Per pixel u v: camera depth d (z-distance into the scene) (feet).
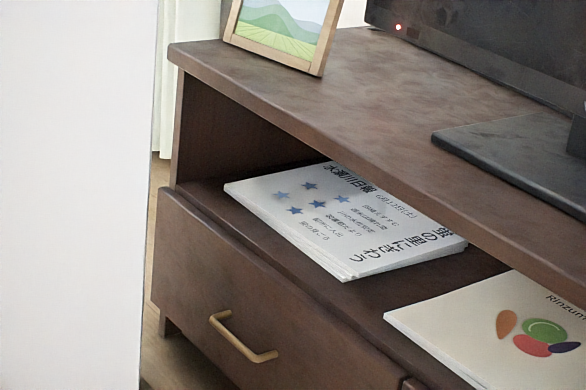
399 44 4.902
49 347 3.979
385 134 3.721
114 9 3.418
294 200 4.578
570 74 3.465
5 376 4.017
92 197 3.715
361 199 4.681
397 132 3.757
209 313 4.546
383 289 4.051
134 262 3.852
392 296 4.008
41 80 3.500
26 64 3.470
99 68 3.503
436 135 3.664
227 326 4.437
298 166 5.111
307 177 4.838
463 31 3.829
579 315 3.955
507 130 3.785
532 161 3.517
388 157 3.513
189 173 4.765
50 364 4.014
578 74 3.438
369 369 3.670
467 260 4.381
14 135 3.578
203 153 4.767
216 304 4.482
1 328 3.919
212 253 4.435
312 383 3.980
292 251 4.254
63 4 3.392
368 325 3.784
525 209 3.246
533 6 3.543
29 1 3.376
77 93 3.534
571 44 3.440
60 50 3.461
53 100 3.537
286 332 4.068
